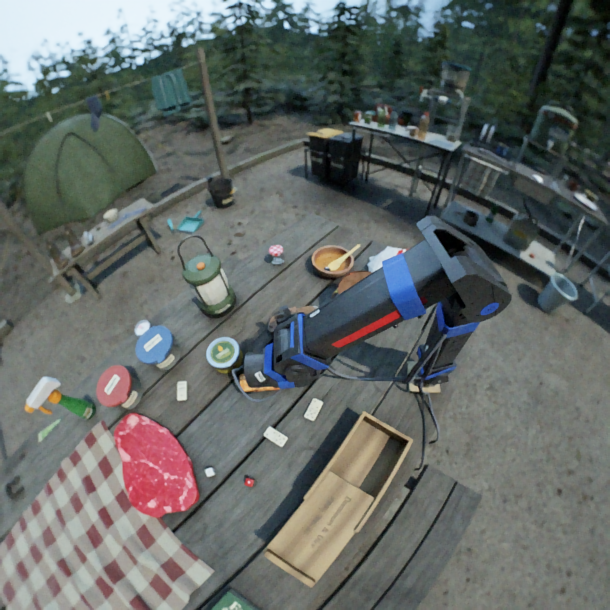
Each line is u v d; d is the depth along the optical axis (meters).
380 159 3.089
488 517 0.779
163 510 0.337
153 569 0.265
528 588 0.493
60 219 2.402
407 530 0.533
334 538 0.313
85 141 2.337
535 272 1.847
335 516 0.339
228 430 0.478
